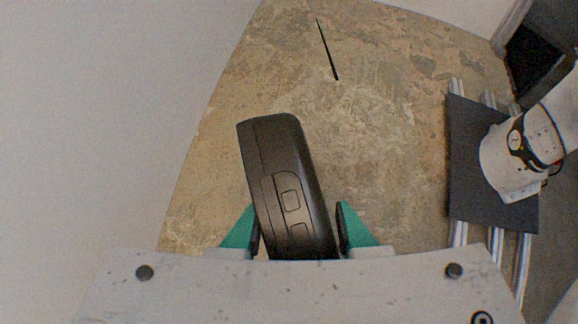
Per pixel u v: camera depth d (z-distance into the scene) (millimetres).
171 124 436
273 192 111
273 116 121
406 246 431
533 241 1029
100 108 260
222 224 466
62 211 220
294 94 553
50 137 190
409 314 53
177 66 404
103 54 237
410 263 68
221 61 566
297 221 108
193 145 525
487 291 53
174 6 336
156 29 317
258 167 114
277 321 56
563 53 609
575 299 92
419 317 52
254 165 115
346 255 105
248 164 115
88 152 255
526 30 994
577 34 491
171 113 427
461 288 57
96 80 240
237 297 62
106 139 283
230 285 66
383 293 61
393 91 546
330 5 664
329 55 581
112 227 320
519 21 448
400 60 579
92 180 269
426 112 524
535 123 278
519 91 1176
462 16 585
